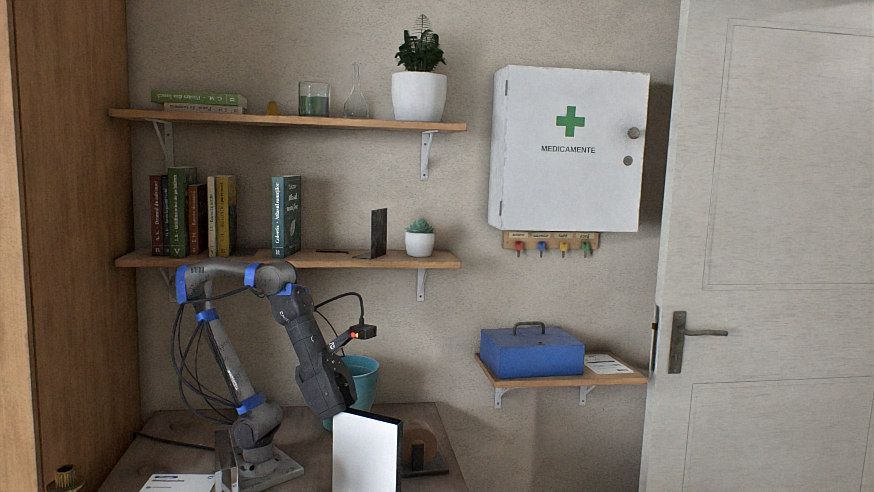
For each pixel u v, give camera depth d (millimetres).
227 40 1611
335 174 1706
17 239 1063
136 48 1581
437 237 1777
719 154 1664
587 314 1886
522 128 1612
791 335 1797
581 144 1643
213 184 1502
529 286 1843
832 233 1772
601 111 1638
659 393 1741
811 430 1862
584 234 1832
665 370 1734
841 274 1799
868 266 1813
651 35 1787
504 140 1615
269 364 1755
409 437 1387
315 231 1720
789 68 1668
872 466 1927
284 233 1544
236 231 1640
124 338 1574
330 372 1235
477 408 1875
